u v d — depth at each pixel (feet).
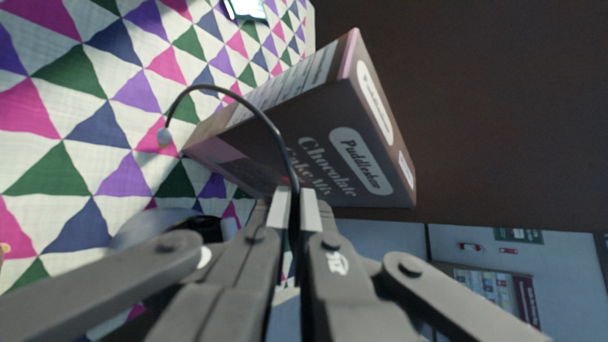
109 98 0.549
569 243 13.144
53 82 0.474
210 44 0.805
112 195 0.532
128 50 0.594
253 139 0.471
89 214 0.496
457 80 1.466
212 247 0.175
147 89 0.620
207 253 0.166
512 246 14.775
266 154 0.513
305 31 1.386
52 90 0.472
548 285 13.487
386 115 0.403
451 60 1.506
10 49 0.432
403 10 1.794
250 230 0.169
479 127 1.352
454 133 1.438
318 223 0.207
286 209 0.230
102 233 0.510
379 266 0.174
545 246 13.776
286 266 0.996
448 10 1.561
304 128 0.387
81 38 0.519
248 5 0.939
